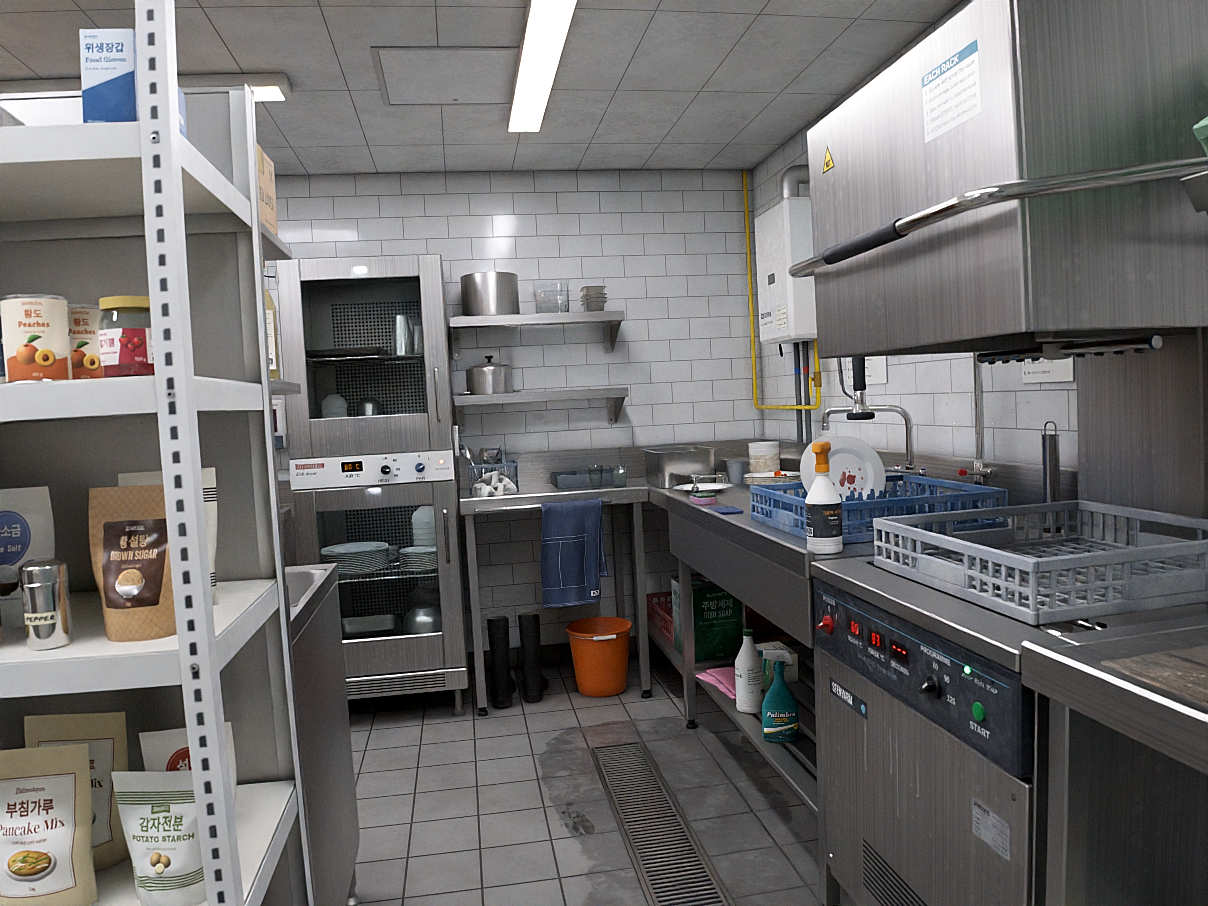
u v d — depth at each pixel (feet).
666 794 8.441
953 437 8.120
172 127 3.257
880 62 8.865
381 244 12.198
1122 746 3.781
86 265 4.560
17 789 3.503
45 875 3.436
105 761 3.941
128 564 3.522
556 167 12.409
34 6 6.498
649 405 12.979
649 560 13.099
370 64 8.265
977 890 4.126
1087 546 5.706
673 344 12.994
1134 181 3.650
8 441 4.535
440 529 10.640
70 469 4.599
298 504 10.335
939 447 8.377
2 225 4.441
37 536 3.866
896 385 9.145
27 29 6.874
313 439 10.328
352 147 10.872
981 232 3.875
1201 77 3.729
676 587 10.723
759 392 13.263
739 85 9.410
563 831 7.805
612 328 12.652
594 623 12.090
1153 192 3.710
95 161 3.554
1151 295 3.732
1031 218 3.609
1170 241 3.737
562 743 9.886
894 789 4.962
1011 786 3.825
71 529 4.615
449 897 6.789
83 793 3.563
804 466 7.957
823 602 5.748
